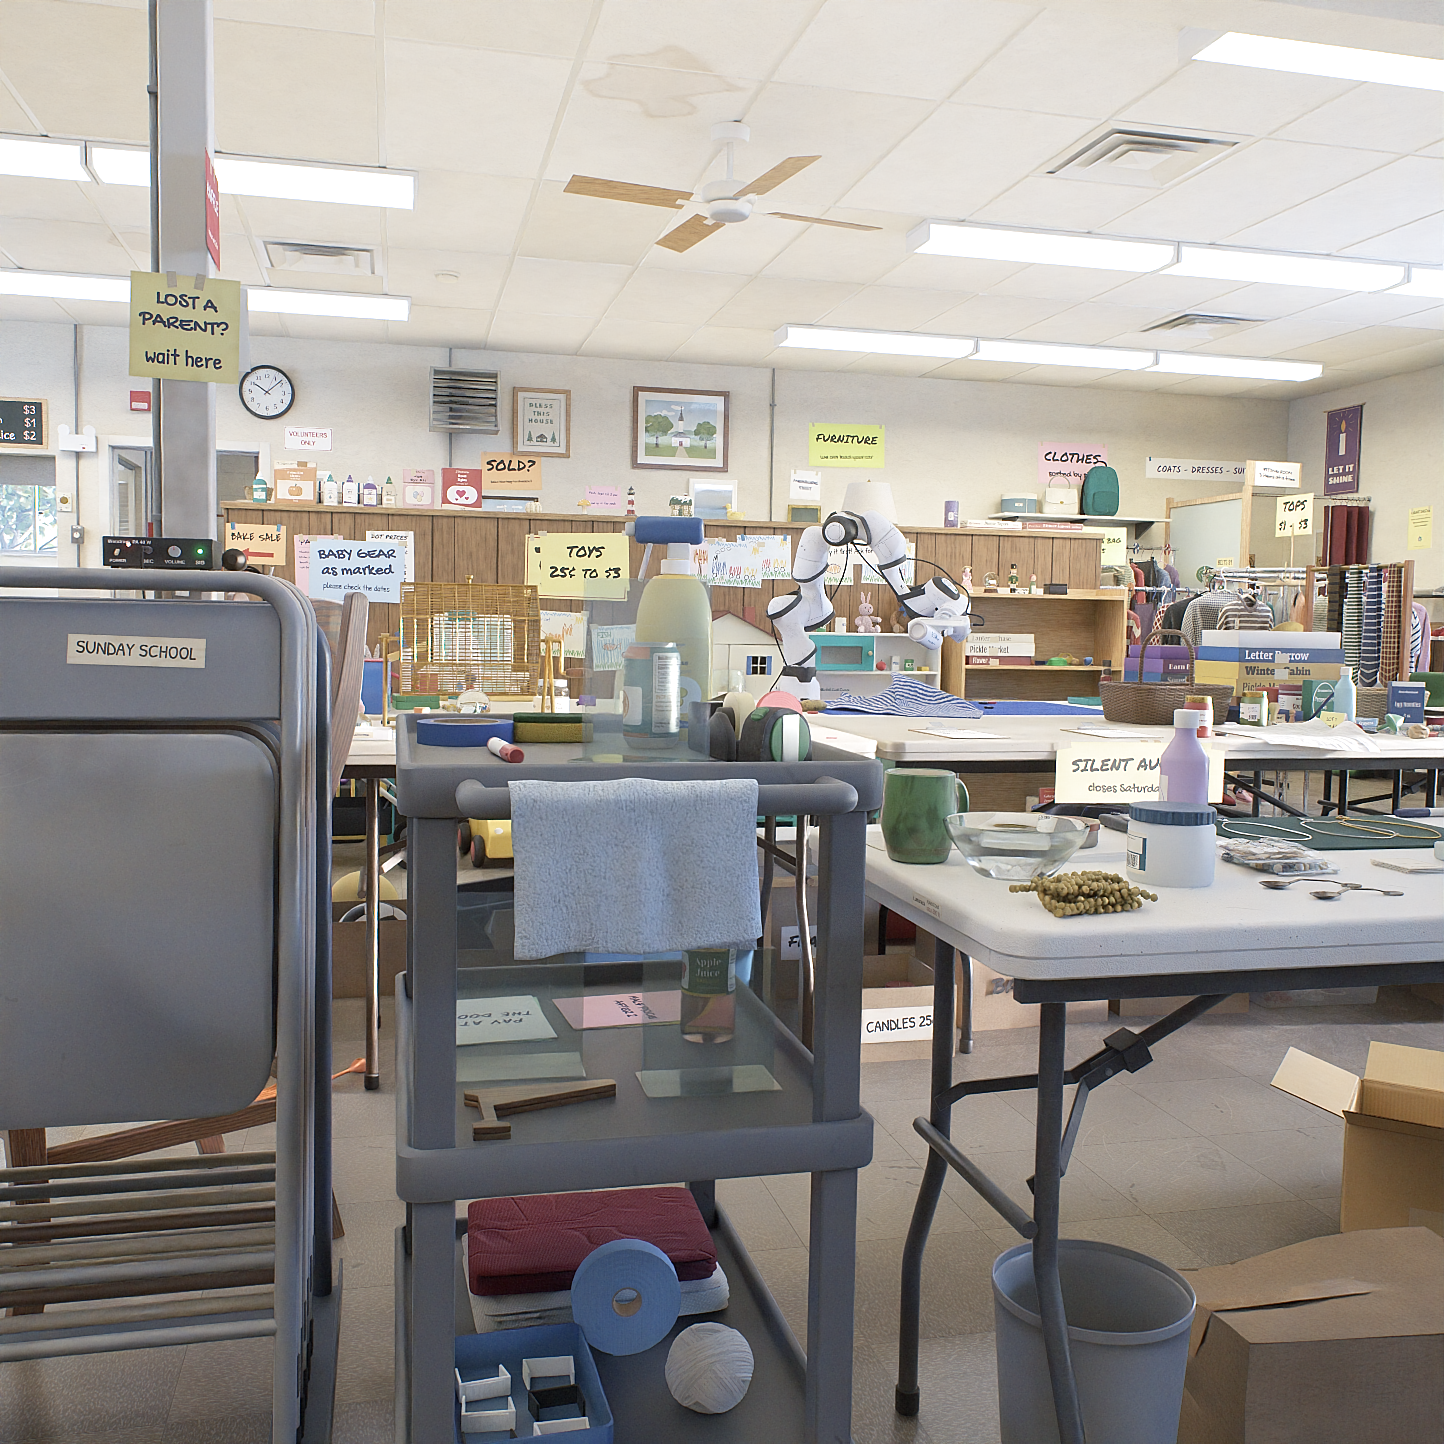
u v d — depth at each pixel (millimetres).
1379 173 5234
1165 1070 3101
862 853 1242
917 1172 2498
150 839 1356
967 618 4475
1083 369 9323
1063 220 5914
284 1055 1366
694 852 1112
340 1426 1685
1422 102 4526
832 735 3146
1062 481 10064
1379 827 1793
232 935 1367
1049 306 7502
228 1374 1795
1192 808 1388
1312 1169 2545
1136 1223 2301
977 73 4352
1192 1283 1718
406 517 6435
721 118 4783
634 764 1176
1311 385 9774
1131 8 3455
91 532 8559
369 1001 2868
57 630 1369
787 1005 3570
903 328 8132
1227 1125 2764
